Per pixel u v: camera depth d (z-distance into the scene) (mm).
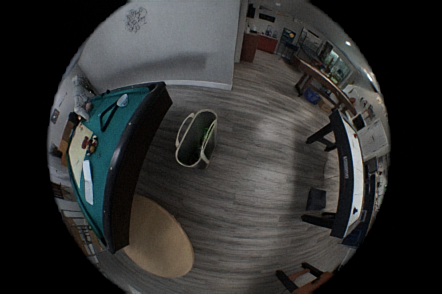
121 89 604
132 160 489
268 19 1395
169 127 1336
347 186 367
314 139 1086
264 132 1331
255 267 657
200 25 613
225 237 868
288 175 1123
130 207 463
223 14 445
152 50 929
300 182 1083
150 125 598
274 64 2271
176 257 470
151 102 524
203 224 924
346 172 426
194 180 1100
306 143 1289
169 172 1121
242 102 1516
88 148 385
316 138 1047
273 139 1297
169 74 1463
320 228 761
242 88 1651
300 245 714
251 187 1080
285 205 987
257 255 746
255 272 612
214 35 751
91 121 538
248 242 835
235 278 581
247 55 1968
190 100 1518
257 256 739
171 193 1035
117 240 245
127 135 424
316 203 867
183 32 704
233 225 924
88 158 390
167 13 350
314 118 1511
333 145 1015
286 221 906
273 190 1062
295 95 1714
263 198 1032
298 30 1232
